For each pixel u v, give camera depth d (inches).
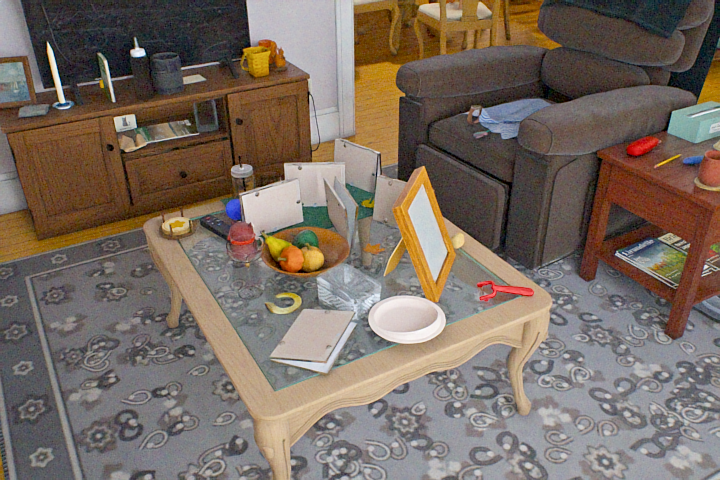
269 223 86.76
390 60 212.31
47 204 116.71
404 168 126.37
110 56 118.93
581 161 99.79
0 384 89.08
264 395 62.52
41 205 116.00
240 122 126.08
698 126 98.25
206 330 70.74
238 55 130.41
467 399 85.96
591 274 107.42
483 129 112.93
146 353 94.05
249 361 66.53
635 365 91.13
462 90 119.16
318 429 81.89
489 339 73.83
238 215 88.93
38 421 83.44
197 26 124.02
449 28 182.60
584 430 81.42
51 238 121.39
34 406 85.62
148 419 83.54
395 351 67.60
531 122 95.09
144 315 101.41
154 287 107.58
